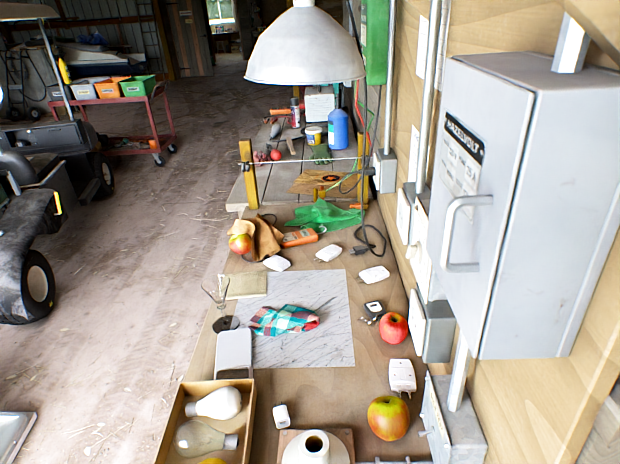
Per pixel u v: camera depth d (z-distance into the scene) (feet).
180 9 33.783
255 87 29.713
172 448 2.335
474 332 1.100
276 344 3.010
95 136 12.729
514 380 1.446
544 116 0.771
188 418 2.501
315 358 2.867
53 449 5.588
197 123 21.298
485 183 0.983
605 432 1.043
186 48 35.353
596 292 0.982
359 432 2.359
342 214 4.707
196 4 33.284
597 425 1.073
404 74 3.133
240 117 21.861
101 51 26.630
